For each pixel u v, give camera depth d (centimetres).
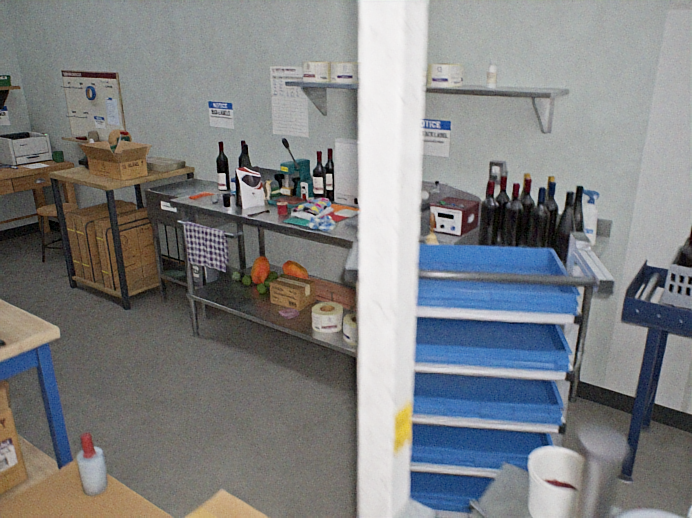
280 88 362.6
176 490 242.0
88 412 293.7
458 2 282.8
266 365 336.3
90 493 176.6
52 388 200.9
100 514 170.4
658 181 254.0
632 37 244.3
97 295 431.6
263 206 324.8
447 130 305.0
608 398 295.5
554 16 259.6
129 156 386.5
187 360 341.9
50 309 408.9
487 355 171.3
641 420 234.5
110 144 437.7
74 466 189.5
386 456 87.8
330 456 261.6
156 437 274.8
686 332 216.5
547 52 265.6
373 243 77.8
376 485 91.0
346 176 321.5
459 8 283.4
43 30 496.1
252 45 366.1
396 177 72.8
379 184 74.6
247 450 265.7
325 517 227.8
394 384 83.3
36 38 505.8
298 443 270.3
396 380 83.6
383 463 88.7
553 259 189.9
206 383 318.6
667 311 218.4
